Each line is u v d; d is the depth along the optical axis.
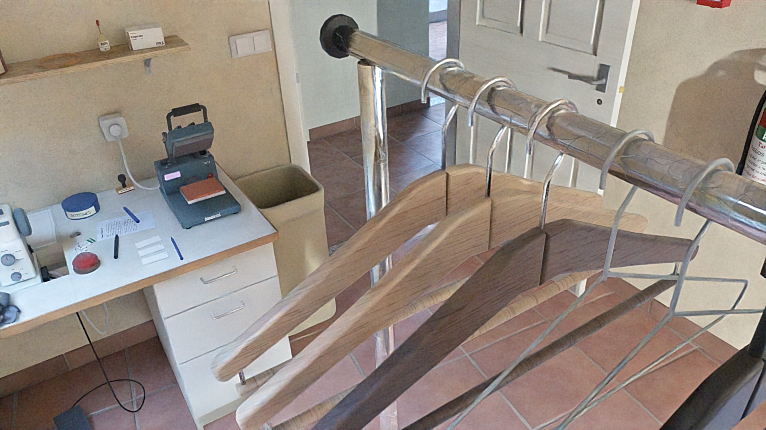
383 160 0.561
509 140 2.670
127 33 1.841
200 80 2.144
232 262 1.800
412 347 0.367
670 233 2.296
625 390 2.168
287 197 2.528
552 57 2.288
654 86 2.153
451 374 2.265
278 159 2.473
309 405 2.161
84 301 1.571
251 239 1.793
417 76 0.440
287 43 2.256
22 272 1.634
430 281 0.429
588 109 2.226
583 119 0.330
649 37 2.108
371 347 2.406
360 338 0.413
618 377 2.220
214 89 2.187
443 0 6.943
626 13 1.963
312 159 3.952
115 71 1.972
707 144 2.048
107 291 1.598
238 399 2.139
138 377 2.314
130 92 2.028
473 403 0.336
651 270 2.434
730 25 1.856
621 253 0.457
